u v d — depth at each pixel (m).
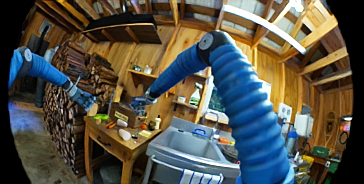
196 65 0.301
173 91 1.195
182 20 1.345
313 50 0.609
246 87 0.149
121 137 0.603
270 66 1.191
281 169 0.077
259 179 0.091
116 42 1.547
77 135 0.570
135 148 0.557
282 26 0.837
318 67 0.541
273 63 1.190
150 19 1.073
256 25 1.065
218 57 0.200
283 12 0.428
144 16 1.057
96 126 0.564
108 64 1.282
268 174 0.085
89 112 0.673
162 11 1.424
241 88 0.153
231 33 1.234
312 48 0.624
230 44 0.203
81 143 0.616
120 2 1.185
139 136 0.749
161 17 1.460
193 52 0.273
